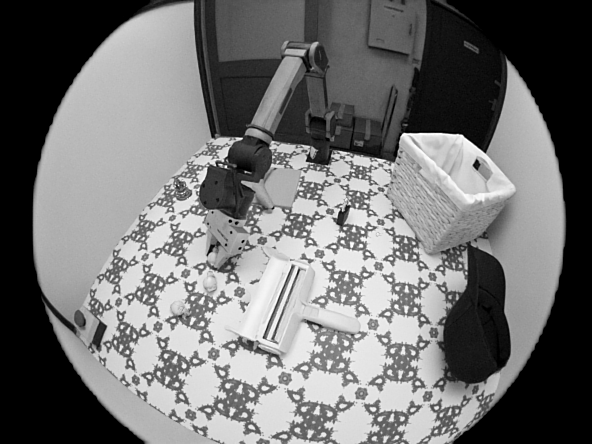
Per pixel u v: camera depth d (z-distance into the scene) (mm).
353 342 394
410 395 313
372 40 1574
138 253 512
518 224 410
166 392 304
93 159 388
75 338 284
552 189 244
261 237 557
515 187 434
